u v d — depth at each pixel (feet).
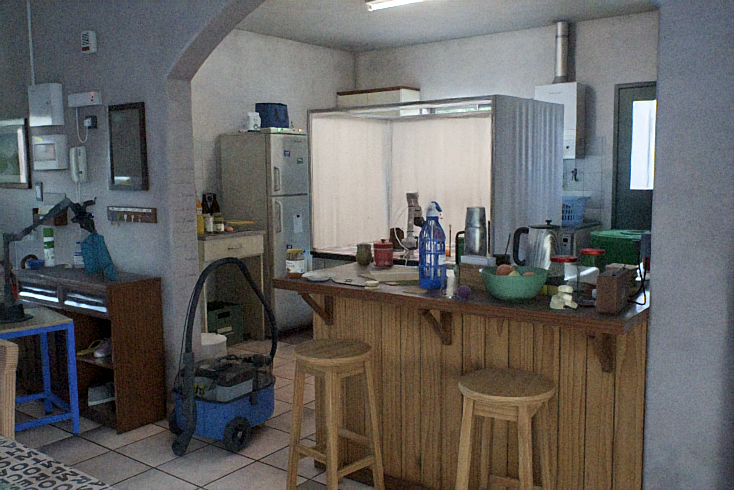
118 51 12.460
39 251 14.899
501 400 7.035
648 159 18.035
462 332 8.637
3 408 5.991
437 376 8.917
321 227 17.998
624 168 18.372
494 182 14.198
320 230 17.969
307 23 18.500
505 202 14.497
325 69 22.224
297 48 21.128
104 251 11.566
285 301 18.213
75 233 13.939
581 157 18.778
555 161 16.467
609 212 18.712
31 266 13.286
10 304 11.435
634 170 18.277
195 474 10.207
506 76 20.157
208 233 16.945
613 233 17.072
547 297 7.847
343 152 18.536
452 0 16.145
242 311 18.408
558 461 8.004
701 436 7.017
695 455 7.070
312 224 17.527
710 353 6.890
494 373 7.830
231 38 19.007
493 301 7.656
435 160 19.184
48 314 11.945
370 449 9.156
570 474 7.927
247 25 18.657
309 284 9.022
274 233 17.743
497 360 8.362
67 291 12.295
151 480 10.028
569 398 7.846
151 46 11.865
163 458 10.789
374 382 9.567
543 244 8.434
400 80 22.417
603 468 7.681
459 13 17.529
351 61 23.265
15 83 14.838
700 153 6.772
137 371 11.996
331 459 8.572
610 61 18.316
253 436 11.628
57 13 13.568
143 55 12.025
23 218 15.191
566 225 17.850
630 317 6.769
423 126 19.315
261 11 17.019
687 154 6.844
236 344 17.745
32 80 14.331
